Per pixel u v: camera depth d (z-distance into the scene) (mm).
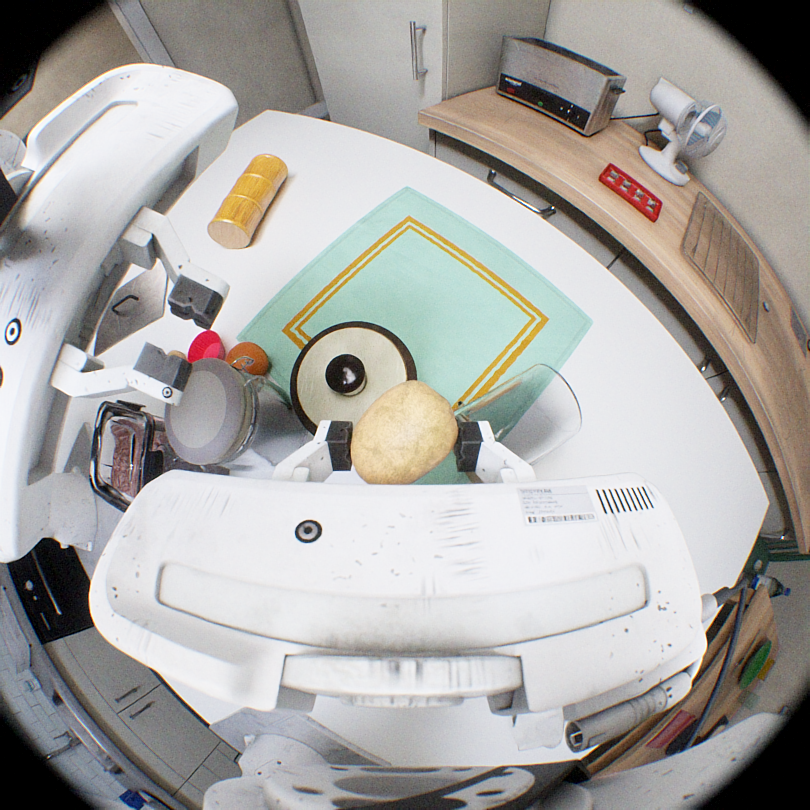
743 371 317
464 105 460
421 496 93
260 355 399
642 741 290
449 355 417
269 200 466
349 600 67
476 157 531
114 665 601
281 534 80
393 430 117
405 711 324
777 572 507
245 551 74
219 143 84
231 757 602
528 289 428
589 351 406
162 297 474
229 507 87
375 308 437
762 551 568
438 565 73
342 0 238
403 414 117
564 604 62
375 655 53
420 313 431
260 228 490
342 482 398
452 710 319
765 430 309
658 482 361
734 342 324
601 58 302
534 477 107
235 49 604
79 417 458
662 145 422
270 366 433
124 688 541
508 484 96
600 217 403
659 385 387
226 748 639
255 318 451
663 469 363
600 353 404
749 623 307
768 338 315
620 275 504
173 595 61
